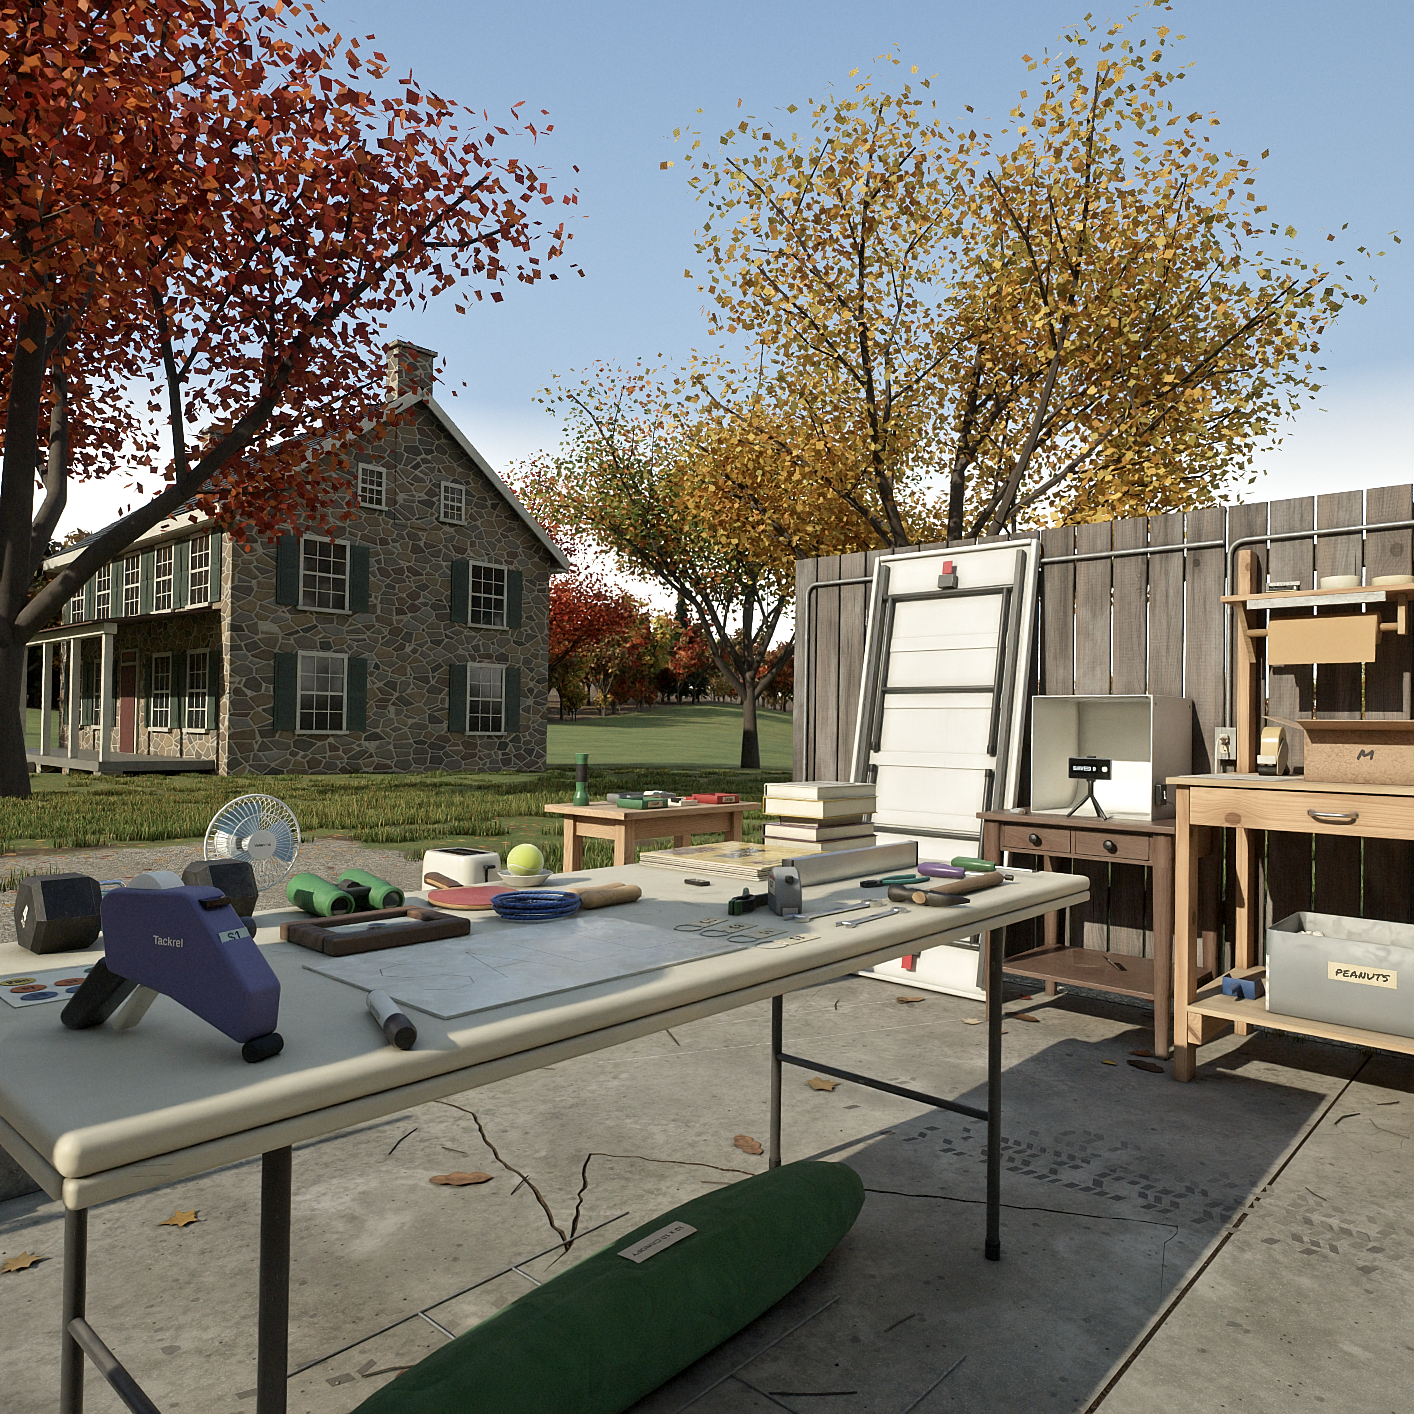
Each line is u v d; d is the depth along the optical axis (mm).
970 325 19767
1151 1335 1723
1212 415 16587
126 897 903
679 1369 1548
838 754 4709
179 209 10778
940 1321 1746
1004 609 4036
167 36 10736
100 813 10431
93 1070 827
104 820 9839
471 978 1129
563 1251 1961
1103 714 3861
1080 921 3923
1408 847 3218
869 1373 1602
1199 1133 2589
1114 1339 1703
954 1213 2138
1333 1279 1902
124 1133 714
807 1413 1506
